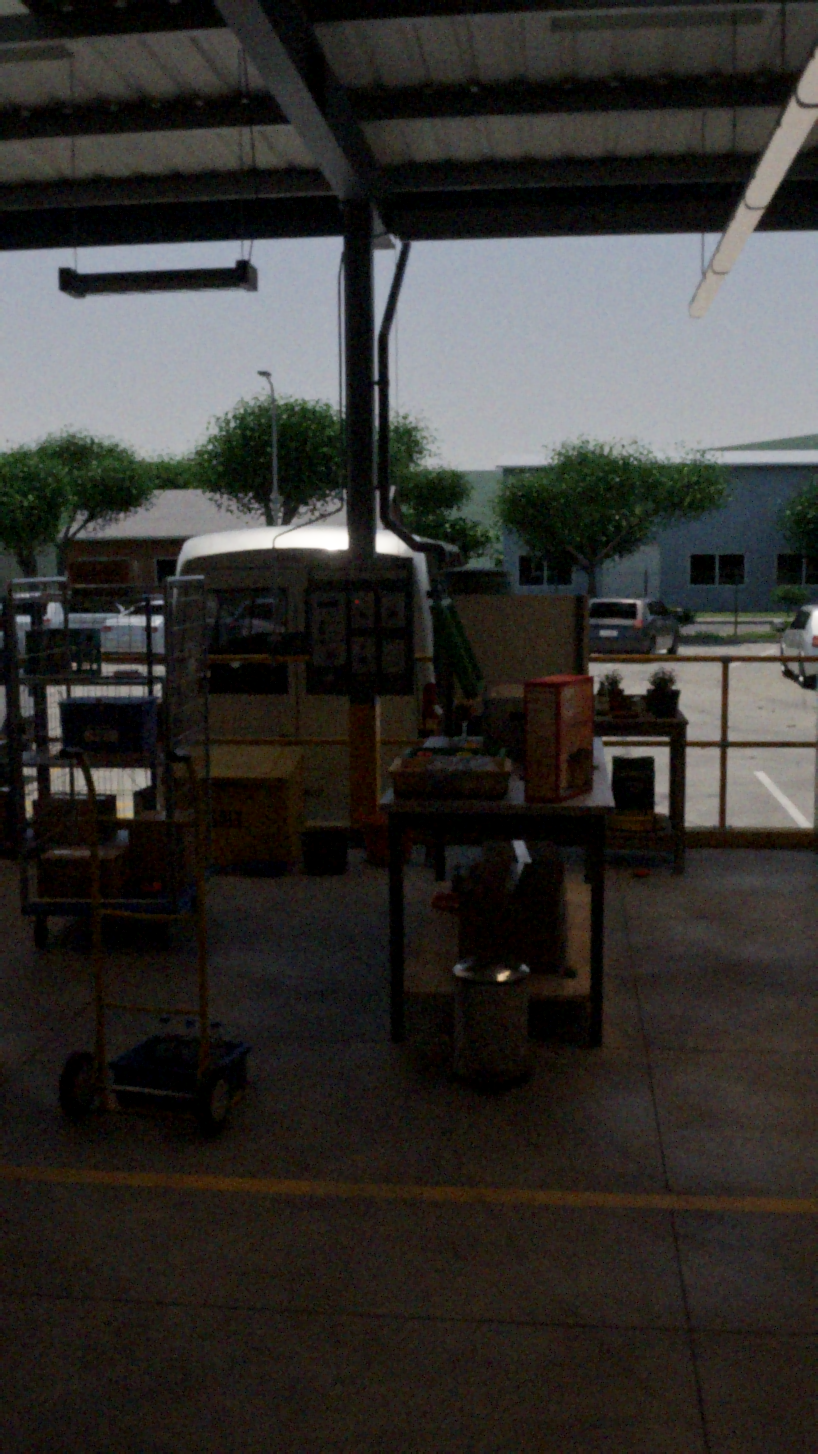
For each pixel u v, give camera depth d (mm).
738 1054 4723
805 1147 3961
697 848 8104
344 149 7343
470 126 7902
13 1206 3632
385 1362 2908
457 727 7707
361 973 5709
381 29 6410
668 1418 2697
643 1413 2716
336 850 7503
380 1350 2954
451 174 8704
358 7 5964
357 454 7967
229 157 8469
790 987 5456
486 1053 4444
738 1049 4772
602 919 4751
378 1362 2908
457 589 7577
